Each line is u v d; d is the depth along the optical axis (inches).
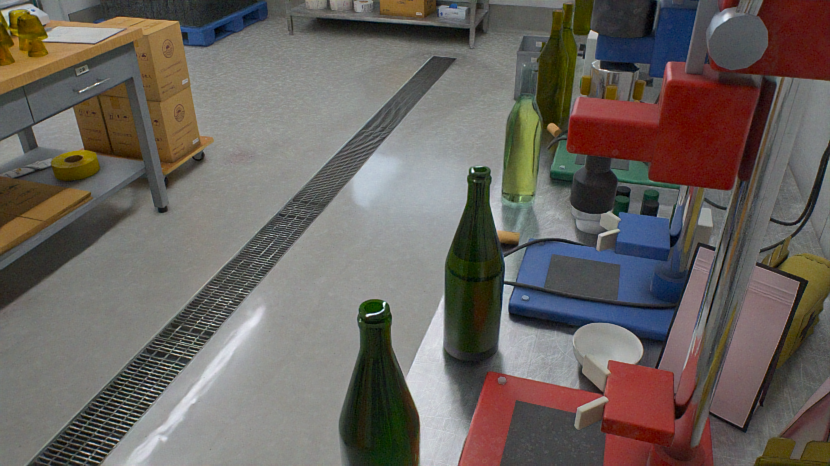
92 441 80.02
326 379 88.01
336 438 79.43
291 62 209.23
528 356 40.80
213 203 130.01
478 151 150.18
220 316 99.66
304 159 147.17
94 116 134.83
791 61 20.61
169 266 111.21
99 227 122.39
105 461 76.73
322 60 210.82
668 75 22.77
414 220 123.78
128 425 82.19
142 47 123.07
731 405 35.71
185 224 123.11
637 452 33.34
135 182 138.08
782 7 19.96
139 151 135.83
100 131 136.35
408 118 167.72
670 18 35.32
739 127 22.26
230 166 144.36
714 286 26.20
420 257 113.03
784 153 22.80
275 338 95.21
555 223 54.57
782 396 37.76
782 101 21.88
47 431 80.62
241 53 218.20
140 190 134.97
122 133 134.72
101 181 117.26
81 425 81.51
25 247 99.17
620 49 36.95
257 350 93.03
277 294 104.27
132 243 117.53
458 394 38.09
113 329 97.17
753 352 34.50
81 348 93.62
